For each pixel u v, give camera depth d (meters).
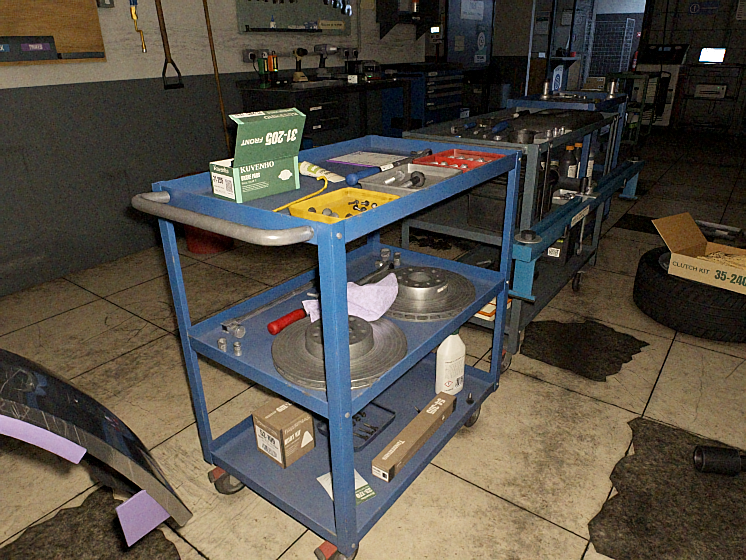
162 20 2.892
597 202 1.957
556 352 2.089
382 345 1.178
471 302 1.383
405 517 1.359
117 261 3.057
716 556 1.232
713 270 2.076
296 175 1.164
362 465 1.352
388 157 1.476
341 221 0.817
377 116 4.813
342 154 1.531
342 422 0.958
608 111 2.788
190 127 3.292
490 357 1.895
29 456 1.576
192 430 1.683
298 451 1.366
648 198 4.149
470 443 1.612
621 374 1.934
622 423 1.682
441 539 1.295
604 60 10.642
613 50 10.479
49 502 1.411
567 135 1.748
